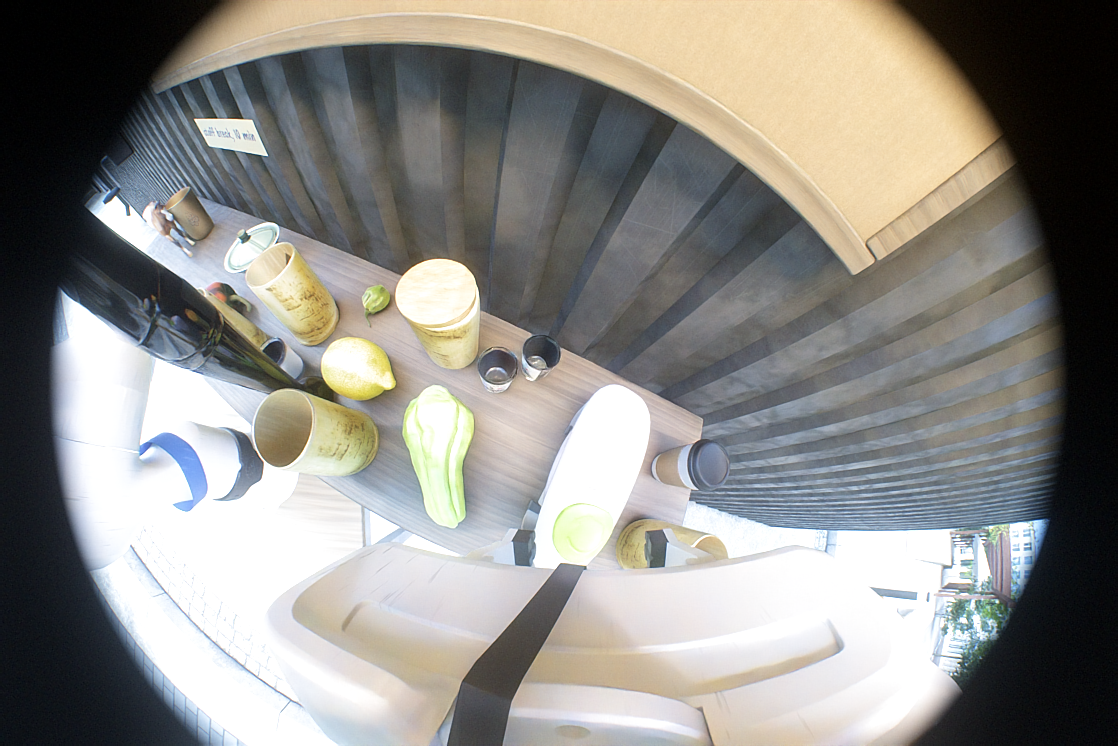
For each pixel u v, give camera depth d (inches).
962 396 4.37
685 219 6.50
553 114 4.99
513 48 3.16
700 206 5.96
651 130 5.05
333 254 13.26
